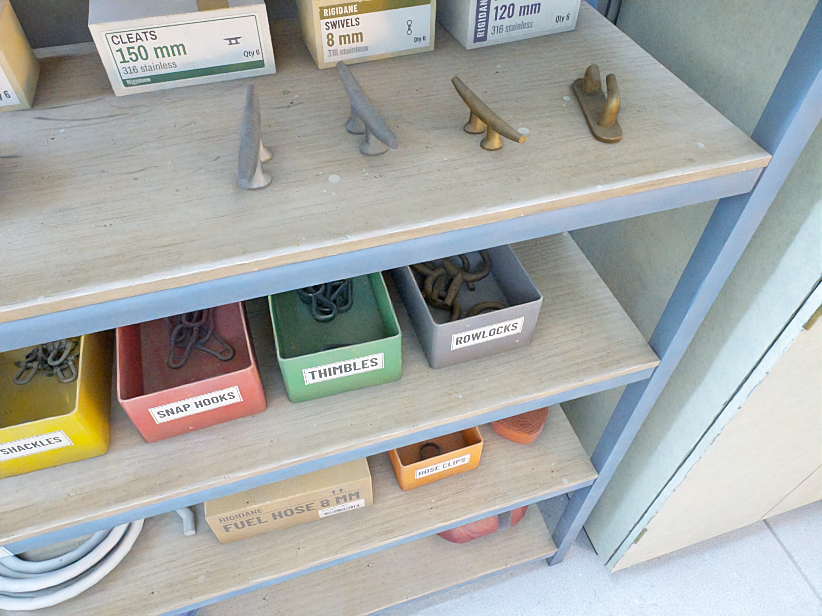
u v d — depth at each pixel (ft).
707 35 2.472
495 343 2.634
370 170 1.807
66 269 1.519
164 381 2.577
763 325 2.528
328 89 2.119
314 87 2.127
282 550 3.251
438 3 2.437
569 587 4.695
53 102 2.043
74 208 1.677
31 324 1.489
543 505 5.130
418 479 3.415
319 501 3.195
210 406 2.343
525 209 1.716
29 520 2.187
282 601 4.240
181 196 1.717
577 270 3.066
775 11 2.148
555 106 2.059
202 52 2.051
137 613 3.038
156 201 1.701
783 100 1.802
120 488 2.271
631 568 4.794
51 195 1.713
